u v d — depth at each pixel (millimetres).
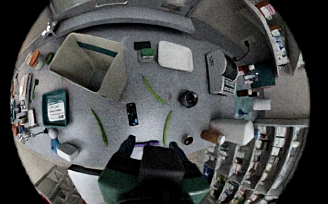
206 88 399
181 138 348
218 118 397
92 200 197
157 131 320
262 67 452
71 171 195
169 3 207
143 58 278
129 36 300
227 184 771
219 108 424
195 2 182
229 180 805
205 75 403
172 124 338
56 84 201
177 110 347
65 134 210
